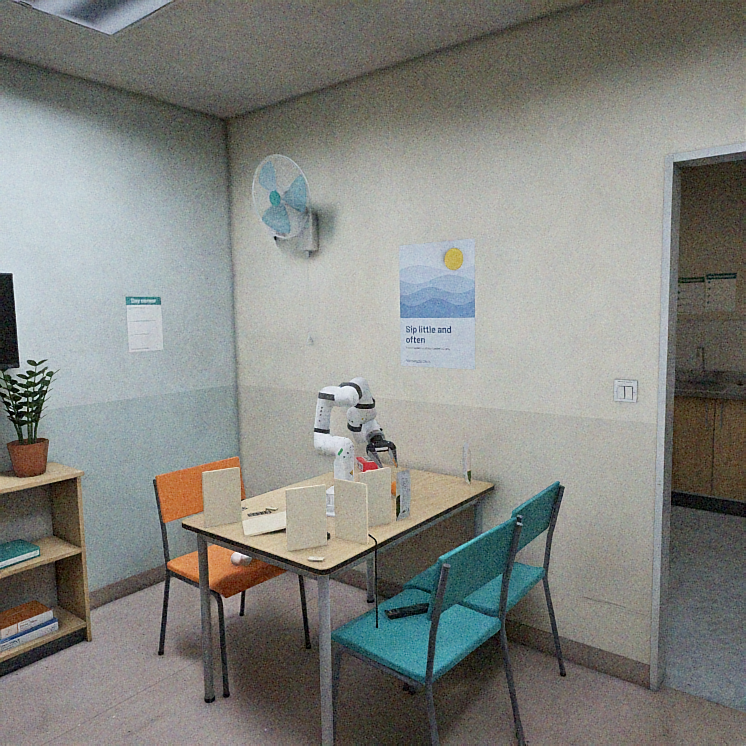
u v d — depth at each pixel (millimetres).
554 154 2513
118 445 3291
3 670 2640
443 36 2648
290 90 3263
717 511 4536
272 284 3618
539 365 2636
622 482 2463
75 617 2935
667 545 2467
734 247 4774
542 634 2737
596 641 2590
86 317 3121
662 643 2482
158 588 3452
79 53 2753
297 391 3569
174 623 3060
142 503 3419
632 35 2292
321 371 3436
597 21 2364
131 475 3359
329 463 3462
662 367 2324
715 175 4809
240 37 2622
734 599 3202
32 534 2953
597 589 2567
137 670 2663
